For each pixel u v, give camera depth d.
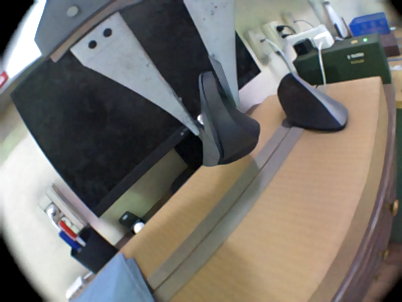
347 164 0.161
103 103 0.324
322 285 0.099
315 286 0.096
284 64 0.812
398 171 0.435
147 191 0.509
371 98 0.204
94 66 0.087
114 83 0.331
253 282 0.126
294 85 0.223
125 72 0.100
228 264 0.153
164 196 0.500
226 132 0.136
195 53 0.410
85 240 0.332
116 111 0.337
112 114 0.334
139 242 0.250
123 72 0.099
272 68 0.766
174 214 0.264
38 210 0.310
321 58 0.461
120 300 0.154
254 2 0.728
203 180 0.295
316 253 0.116
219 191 0.251
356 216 0.124
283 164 0.221
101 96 0.321
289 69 0.826
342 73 0.443
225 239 0.181
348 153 0.170
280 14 0.824
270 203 0.187
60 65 0.272
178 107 0.137
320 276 0.100
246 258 0.149
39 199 0.318
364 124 0.182
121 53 0.090
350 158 0.164
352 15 0.881
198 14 0.098
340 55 0.413
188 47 0.401
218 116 0.135
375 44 0.317
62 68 0.275
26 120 0.244
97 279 0.208
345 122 0.198
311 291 0.094
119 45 0.087
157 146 0.380
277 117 0.320
